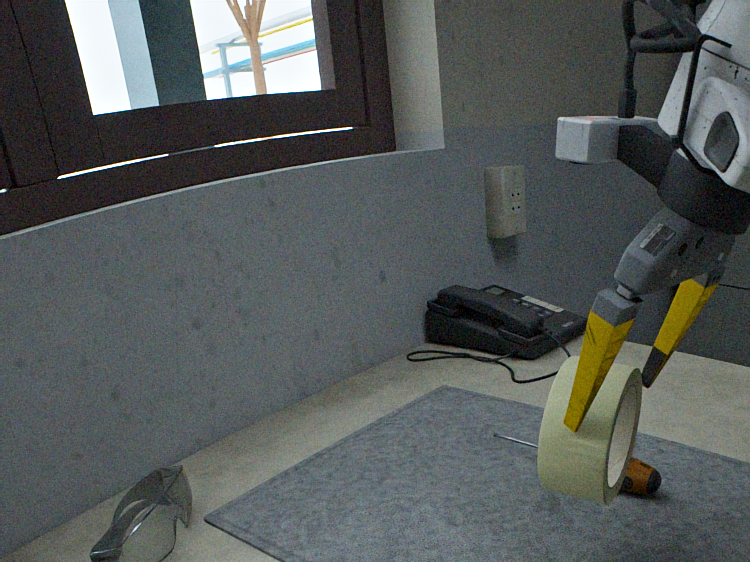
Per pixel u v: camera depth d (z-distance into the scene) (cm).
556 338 96.6
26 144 59.0
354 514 62.7
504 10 91.8
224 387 79.8
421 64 87.7
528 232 117.8
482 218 106.3
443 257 102.4
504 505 61.6
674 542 54.5
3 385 58.6
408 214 93.1
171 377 73.5
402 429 77.3
